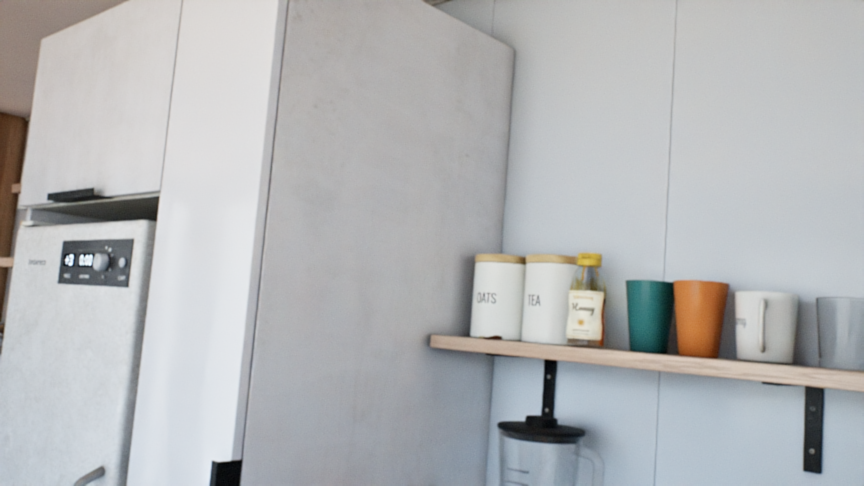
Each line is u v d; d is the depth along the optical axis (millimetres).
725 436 1222
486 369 1515
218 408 1129
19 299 1631
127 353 1311
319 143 1217
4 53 2416
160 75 1373
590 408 1383
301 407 1184
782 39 1244
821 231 1169
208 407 1145
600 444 1361
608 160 1424
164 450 1208
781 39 1245
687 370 1068
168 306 1255
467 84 1485
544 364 1449
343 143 1253
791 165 1210
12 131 3238
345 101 1258
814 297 1163
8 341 1640
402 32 1357
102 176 1470
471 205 1489
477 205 1502
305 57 1199
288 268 1169
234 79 1214
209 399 1146
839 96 1177
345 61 1259
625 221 1385
